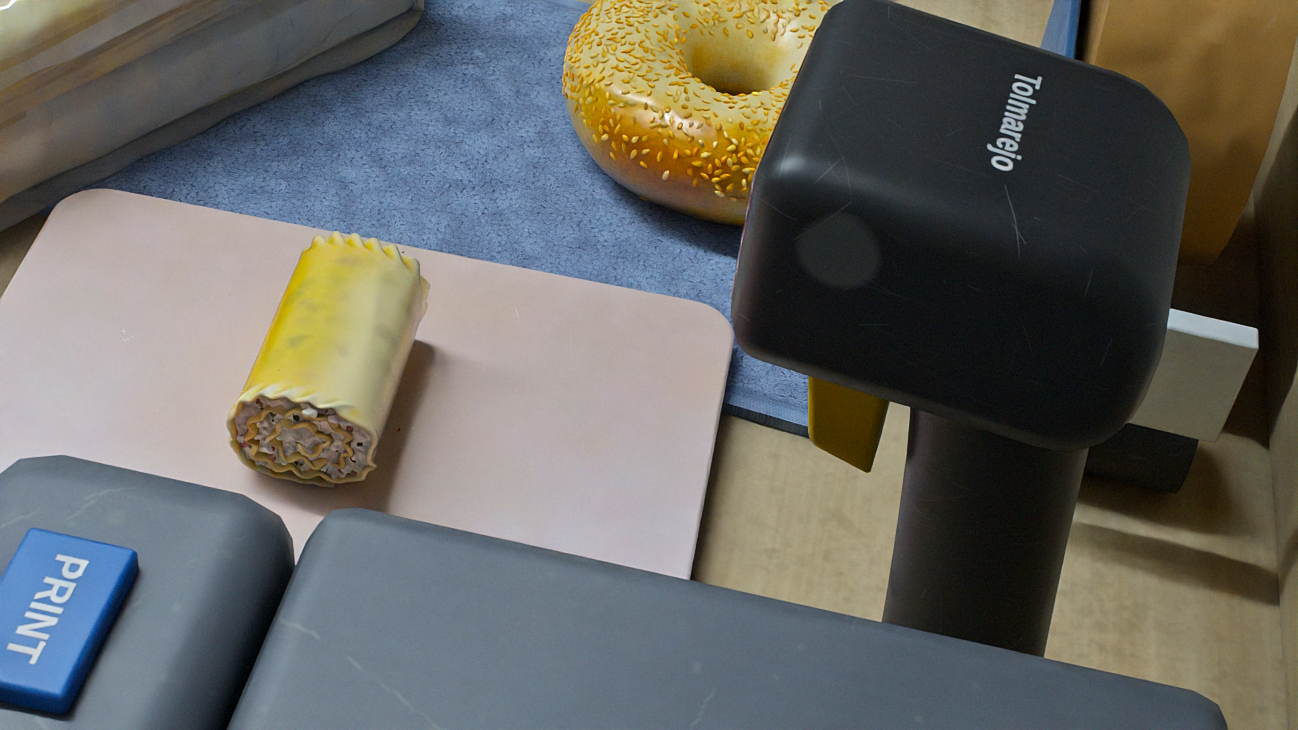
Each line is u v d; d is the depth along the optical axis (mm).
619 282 592
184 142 614
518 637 312
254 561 320
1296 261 594
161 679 299
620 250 603
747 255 350
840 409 397
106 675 297
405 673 304
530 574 322
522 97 652
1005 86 361
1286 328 589
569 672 308
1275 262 619
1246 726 507
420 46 665
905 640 322
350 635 308
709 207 601
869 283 342
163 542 317
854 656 318
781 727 306
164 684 298
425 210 605
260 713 297
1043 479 386
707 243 611
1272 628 532
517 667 308
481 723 299
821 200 335
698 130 593
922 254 335
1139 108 365
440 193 612
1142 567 542
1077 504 556
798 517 539
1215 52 529
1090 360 339
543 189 619
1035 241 332
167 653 302
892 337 348
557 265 594
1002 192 338
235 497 329
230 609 312
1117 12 531
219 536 319
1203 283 634
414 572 319
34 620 298
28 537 309
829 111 346
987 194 337
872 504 546
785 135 342
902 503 411
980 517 395
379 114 636
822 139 340
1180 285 632
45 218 587
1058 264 331
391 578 317
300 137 623
